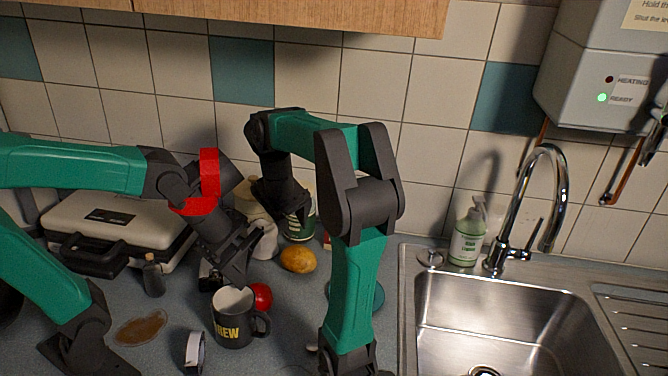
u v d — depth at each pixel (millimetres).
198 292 890
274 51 928
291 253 925
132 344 771
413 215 1080
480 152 964
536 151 807
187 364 670
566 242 1047
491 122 925
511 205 911
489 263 990
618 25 640
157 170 597
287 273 954
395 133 975
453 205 1046
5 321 753
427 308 1037
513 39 833
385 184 496
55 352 732
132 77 1015
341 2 556
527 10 803
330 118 983
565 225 1022
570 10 734
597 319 882
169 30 941
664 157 900
